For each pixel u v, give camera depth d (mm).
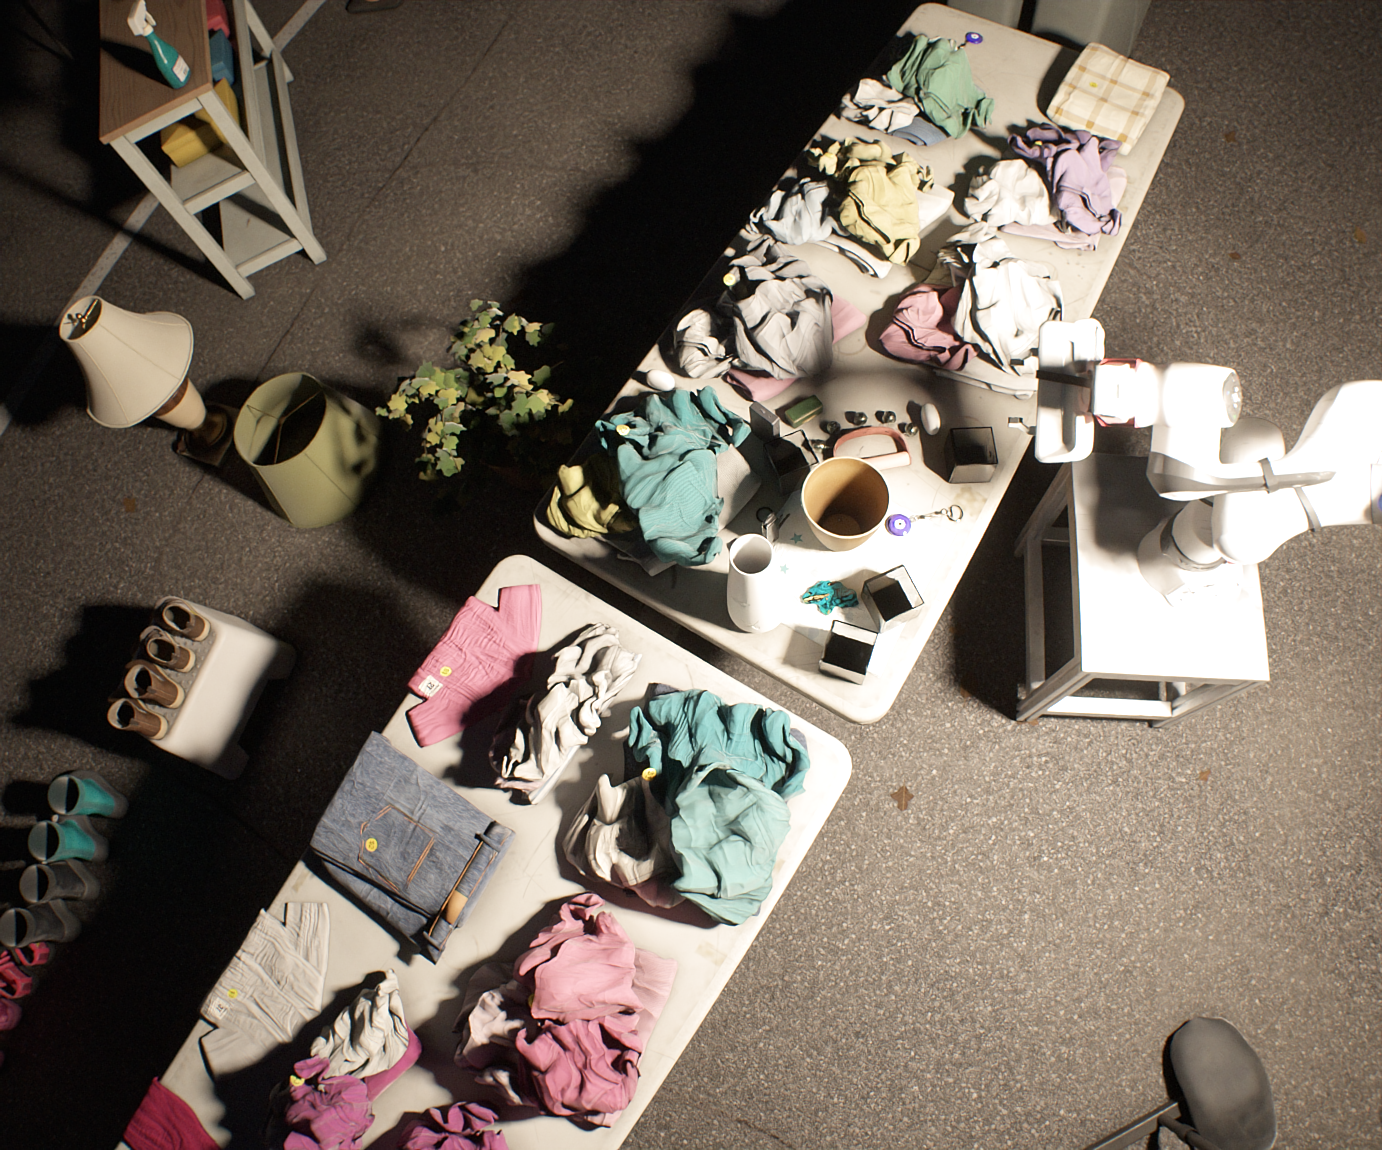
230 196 2805
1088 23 2000
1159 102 1852
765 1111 1750
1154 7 2804
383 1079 1280
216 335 2722
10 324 2929
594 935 1316
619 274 2580
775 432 1572
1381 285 2281
